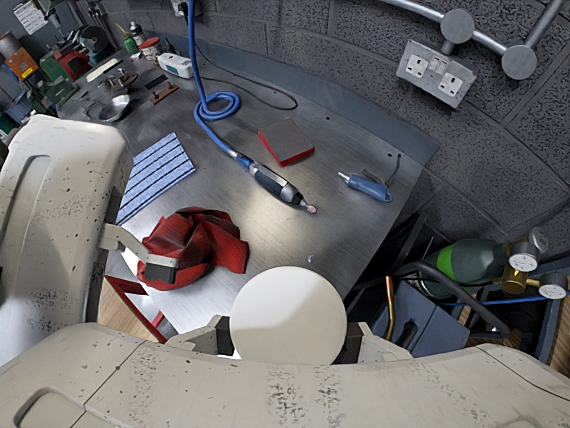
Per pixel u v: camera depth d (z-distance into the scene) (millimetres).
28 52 1267
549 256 364
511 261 244
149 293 402
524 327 586
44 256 68
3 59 1145
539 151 271
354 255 431
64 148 81
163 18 752
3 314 51
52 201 75
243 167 529
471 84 277
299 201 458
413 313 449
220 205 486
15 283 57
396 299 466
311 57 525
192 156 552
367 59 428
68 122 84
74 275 74
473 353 58
